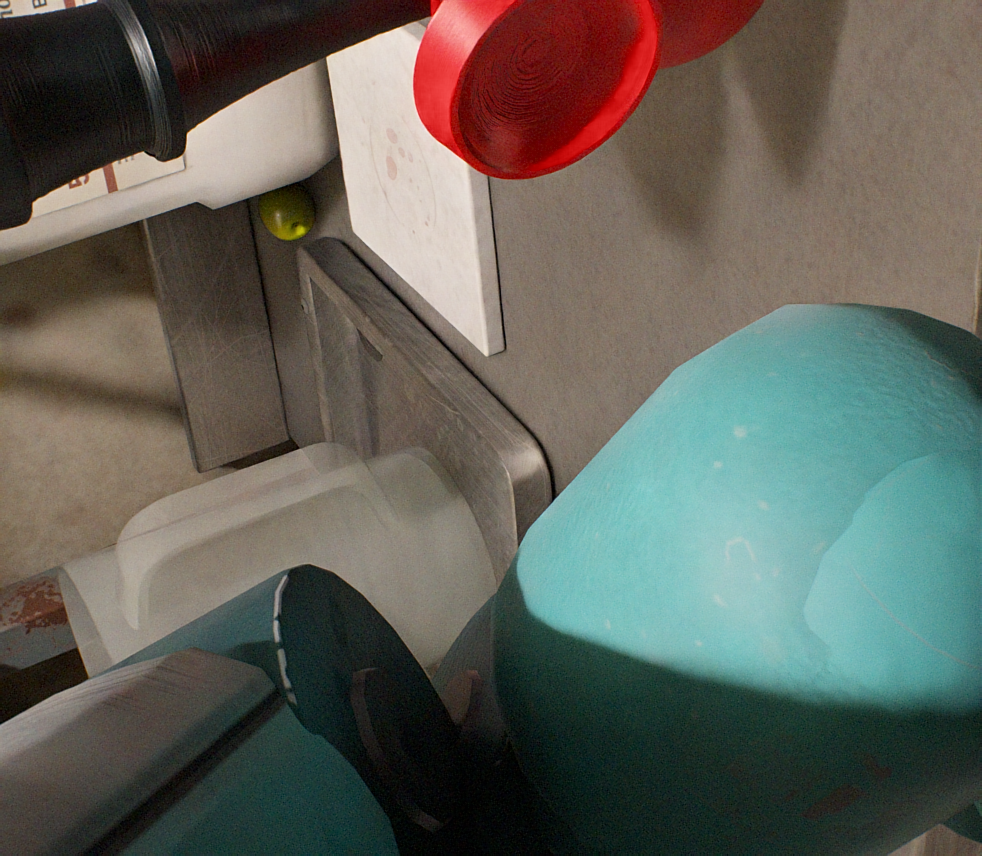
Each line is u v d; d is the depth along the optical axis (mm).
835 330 70
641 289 488
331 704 71
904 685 64
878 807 69
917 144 357
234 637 72
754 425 67
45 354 811
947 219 357
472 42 312
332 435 752
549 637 74
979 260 352
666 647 68
